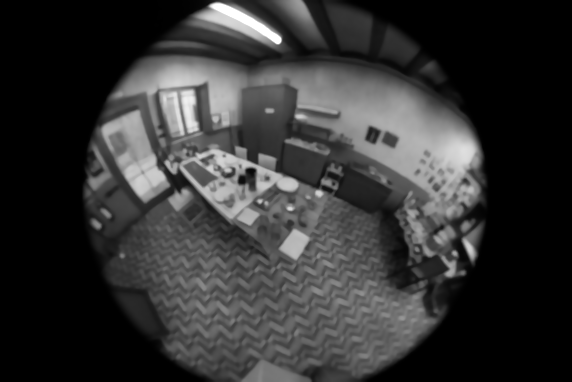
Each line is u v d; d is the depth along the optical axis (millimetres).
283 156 2454
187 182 2078
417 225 902
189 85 1058
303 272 1169
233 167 1289
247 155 1517
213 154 1678
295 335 597
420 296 587
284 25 462
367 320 625
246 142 2626
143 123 741
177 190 1104
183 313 514
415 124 913
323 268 1214
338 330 604
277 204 988
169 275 765
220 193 994
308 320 729
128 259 561
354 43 560
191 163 1411
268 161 1373
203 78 1173
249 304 819
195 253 1107
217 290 855
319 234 1607
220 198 945
